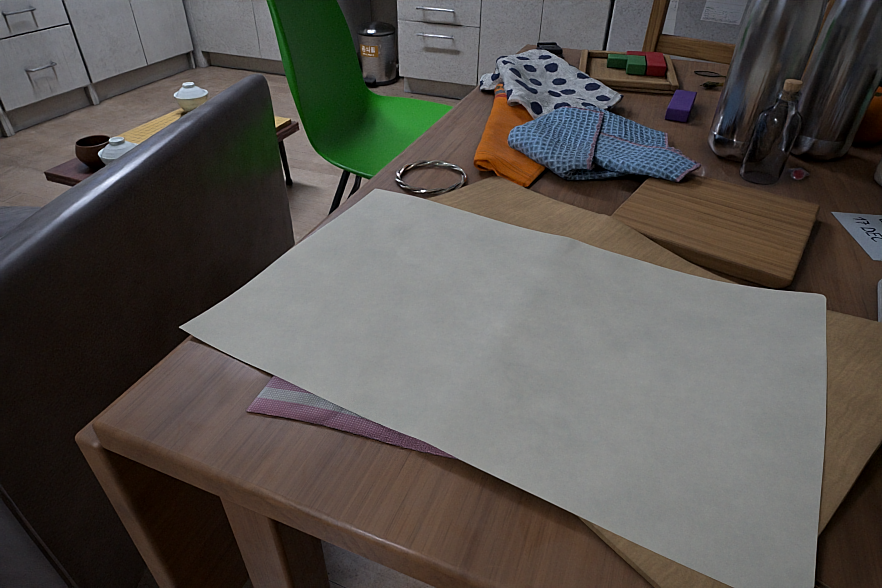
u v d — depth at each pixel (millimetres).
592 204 550
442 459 309
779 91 575
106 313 573
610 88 774
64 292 518
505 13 2688
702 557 260
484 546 269
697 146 670
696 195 537
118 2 2925
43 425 503
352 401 340
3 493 476
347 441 319
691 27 2319
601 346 372
